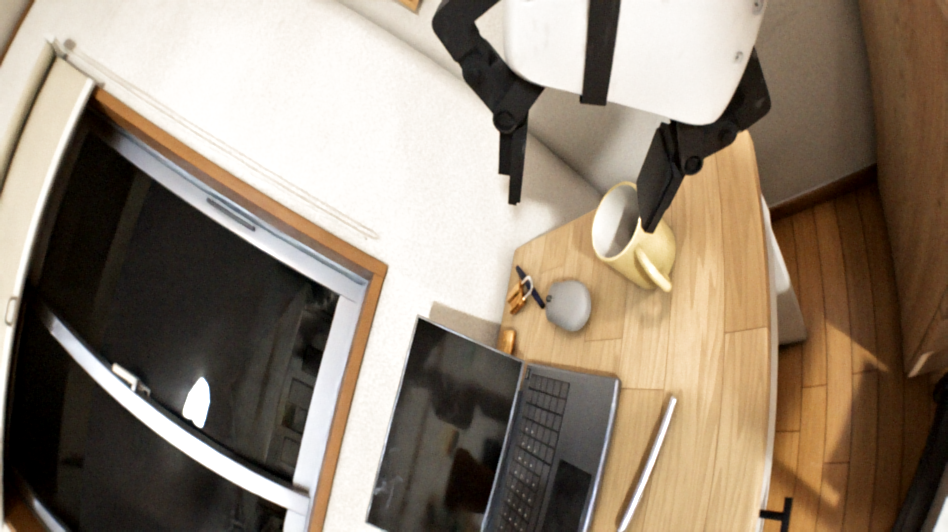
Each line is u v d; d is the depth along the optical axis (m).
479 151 0.782
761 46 0.393
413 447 0.495
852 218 0.421
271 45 0.594
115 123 0.455
